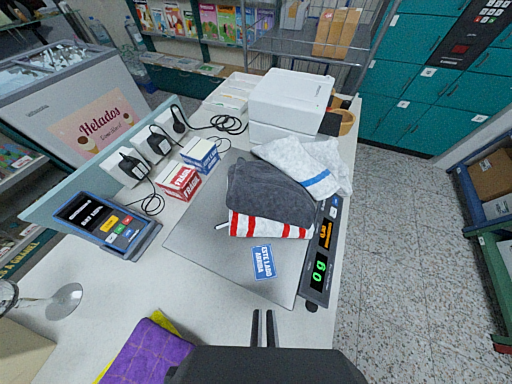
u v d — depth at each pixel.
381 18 1.098
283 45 0.855
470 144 1.401
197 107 2.281
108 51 1.156
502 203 1.167
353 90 0.787
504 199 1.165
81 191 0.350
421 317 1.011
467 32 0.989
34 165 0.999
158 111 0.502
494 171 1.274
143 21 1.988
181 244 0.329
